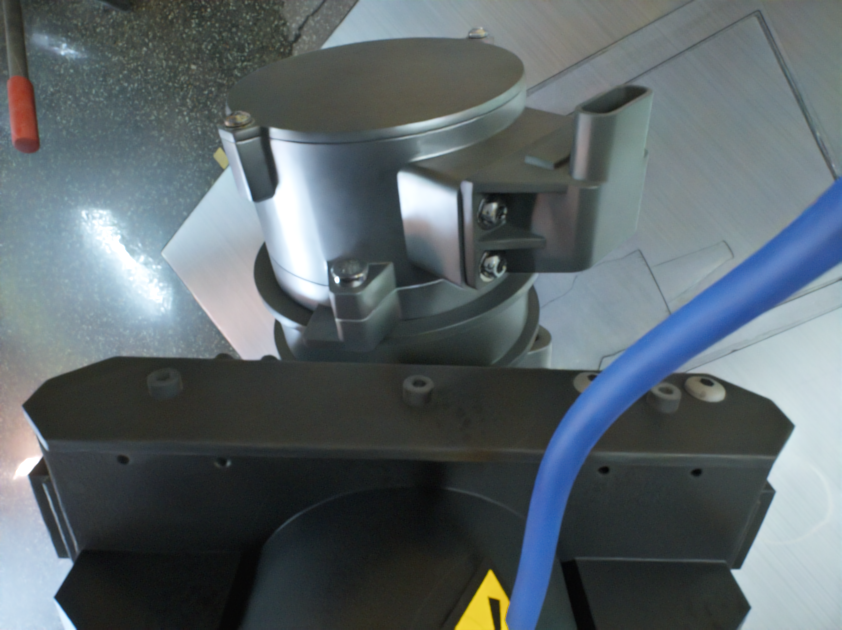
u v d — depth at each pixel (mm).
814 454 271
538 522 68
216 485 91
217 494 92
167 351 1509
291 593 80
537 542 69
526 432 81
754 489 94
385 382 90
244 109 121
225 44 1318
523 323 160
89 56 1459
